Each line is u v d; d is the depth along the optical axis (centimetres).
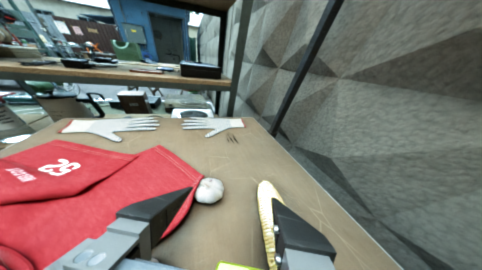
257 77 71.0
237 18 94.3
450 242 18.9
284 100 38.3
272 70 59.1
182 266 15.1
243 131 45.4
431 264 21.1
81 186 20.1
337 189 34.9
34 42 330.4
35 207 18.0
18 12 188.2
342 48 30.9
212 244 17.2
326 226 20.8
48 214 17.7
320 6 34.3
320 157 36.8
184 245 16.7
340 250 18.2
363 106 27.8
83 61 41.6
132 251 7.7
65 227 16.7
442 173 19.4
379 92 25.8
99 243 7.4
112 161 26.4
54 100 52.9
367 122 26.9
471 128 17.2
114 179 23.3
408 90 22.4
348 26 29.1
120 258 6.8
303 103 42.5
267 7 59.5
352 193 31.1
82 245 8.0
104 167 24.8
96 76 40.1
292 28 46.3
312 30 35.8
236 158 32.6
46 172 22.7
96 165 25.2
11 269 12.9
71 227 16.7
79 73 38.6
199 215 20.1
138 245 8.0
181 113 78.8
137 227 8.2
